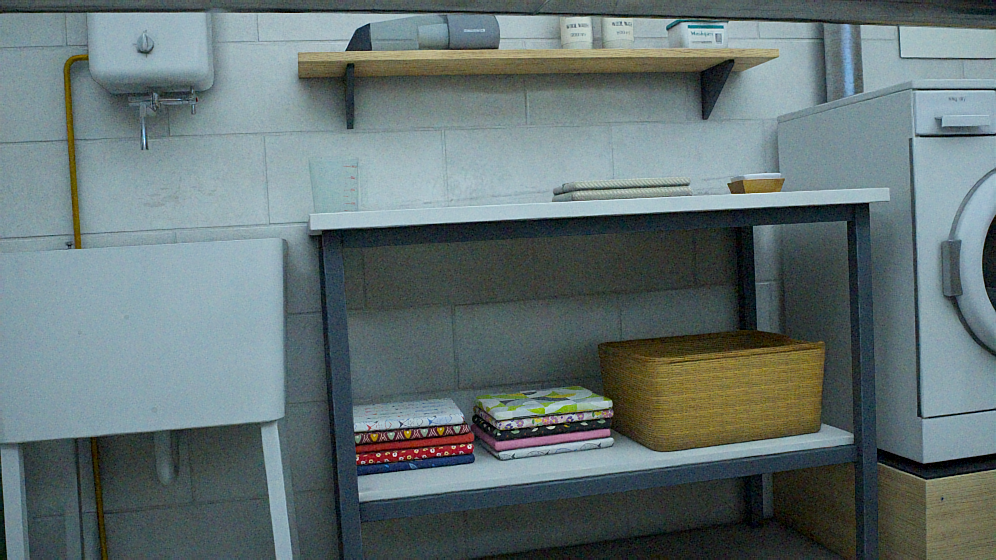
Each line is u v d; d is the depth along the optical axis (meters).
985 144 1.928
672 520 2.470
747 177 2.000
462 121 2.306
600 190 2.019
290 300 2.230
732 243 2.478
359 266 2.264
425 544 2.325
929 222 1.904
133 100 2.036
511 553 2.375
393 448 1.889
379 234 1.696
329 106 2.234
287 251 2.177
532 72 2.318
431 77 2.285
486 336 2.340
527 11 0.149
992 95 1.923
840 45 2.418
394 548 2.308
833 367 2.247
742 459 1.898
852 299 1.936
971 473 1.903
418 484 1.782
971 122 1.884
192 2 0.133
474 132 2.314
